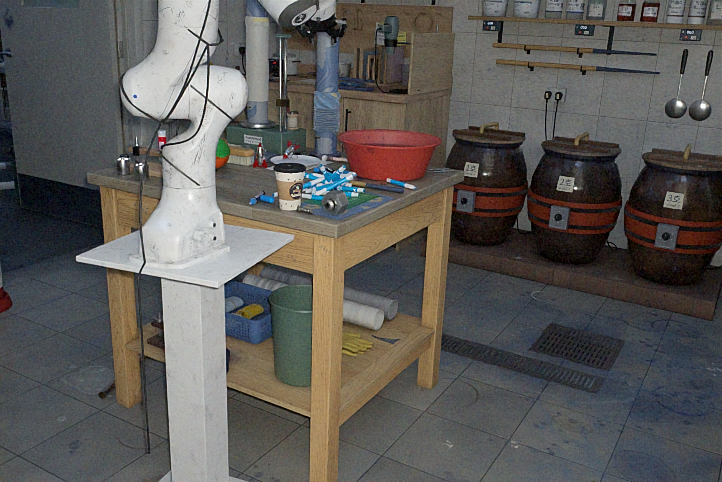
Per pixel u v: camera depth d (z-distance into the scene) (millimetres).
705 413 2453
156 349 2235
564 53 3827
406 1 4220
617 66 3706
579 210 3443
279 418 2318
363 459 2122
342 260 1792
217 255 1486
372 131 2367
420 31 4203
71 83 3981
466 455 2162
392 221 2022
